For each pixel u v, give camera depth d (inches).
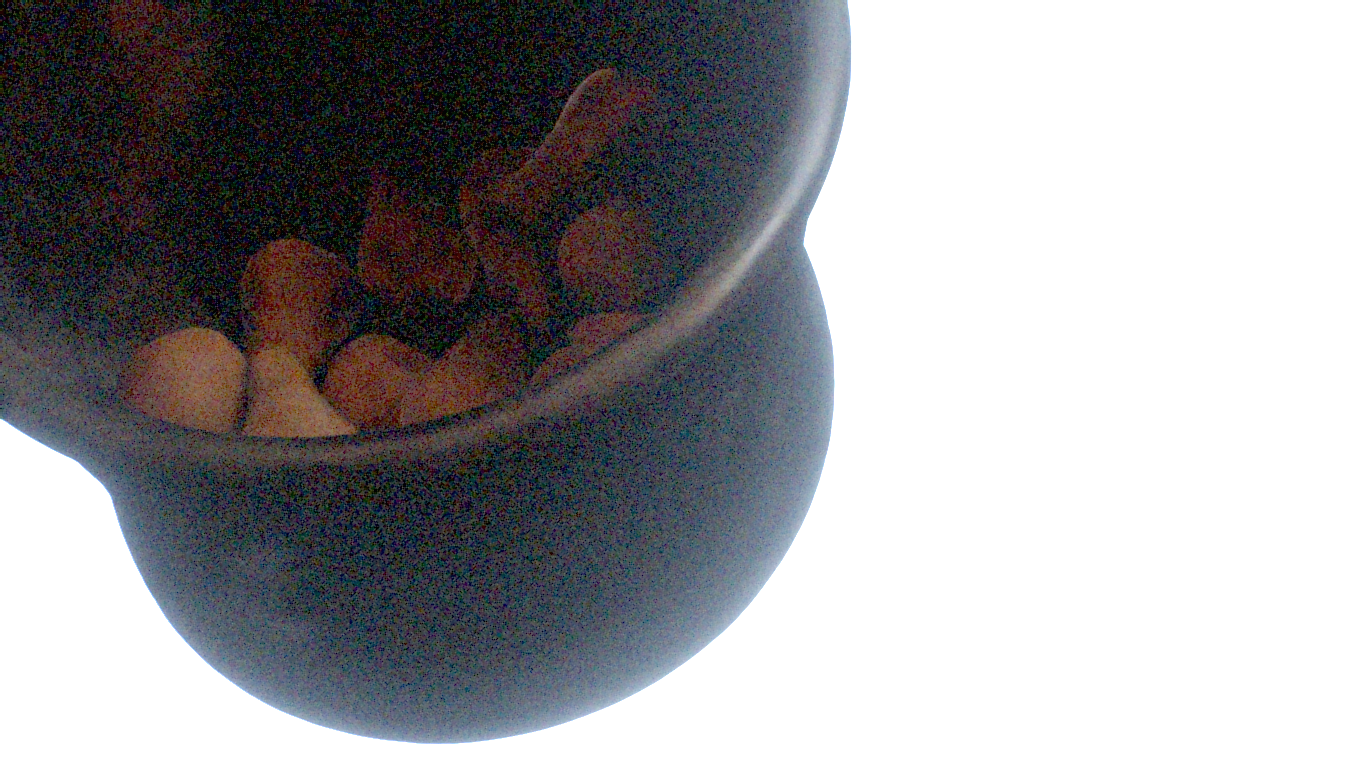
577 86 38.72
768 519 31.90
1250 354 36.29
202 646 31.61
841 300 37.29
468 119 39.84
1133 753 32.09
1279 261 37.43
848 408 35.95
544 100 39.52
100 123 31.80
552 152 34.81
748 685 33.00
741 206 38.34
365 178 38.09
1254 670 32.82
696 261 37.83
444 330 37.14
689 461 27.46
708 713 32.75
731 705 32.81
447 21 36.12
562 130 35.06
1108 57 40.42
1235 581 33.74
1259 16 40.89
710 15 32.06
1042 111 39.68
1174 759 32.01
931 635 33.39
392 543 24.76
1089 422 35.60
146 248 35.48
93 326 32.89
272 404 32.04
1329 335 36.46
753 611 33.75
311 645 29.26
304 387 32.87
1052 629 33.37
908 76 40.33
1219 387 35.92
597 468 24.83
